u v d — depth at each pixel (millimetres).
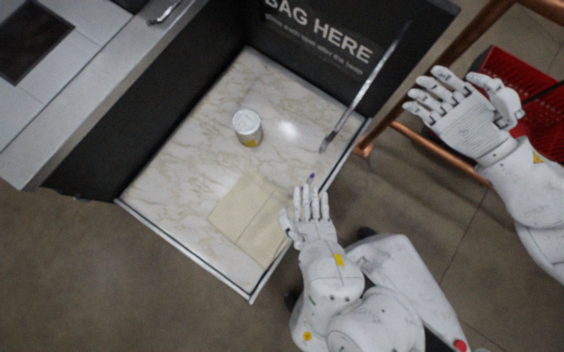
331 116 800
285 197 719
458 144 409
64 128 503
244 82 815
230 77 817
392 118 1021
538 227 358
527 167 349
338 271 348
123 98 559
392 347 284
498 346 1234
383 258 948
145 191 735
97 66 532
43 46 539
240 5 709
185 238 712
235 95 805
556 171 365
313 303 344
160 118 703
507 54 1073
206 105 795
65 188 564
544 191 340
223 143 771
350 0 504
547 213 346
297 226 495
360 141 1421
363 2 491
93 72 529
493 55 1108
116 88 529
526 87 1139
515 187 358
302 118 795
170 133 784
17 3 558
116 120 577
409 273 928
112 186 695
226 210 722
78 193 605
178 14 564
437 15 433
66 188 567
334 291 320
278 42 749
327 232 480
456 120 400
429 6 429
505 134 374
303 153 772
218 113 791
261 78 820
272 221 719
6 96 513
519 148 356
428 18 446
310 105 805
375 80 647
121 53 540
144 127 669
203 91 806
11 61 530
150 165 751
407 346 300
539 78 1076
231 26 739
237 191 730
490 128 377
